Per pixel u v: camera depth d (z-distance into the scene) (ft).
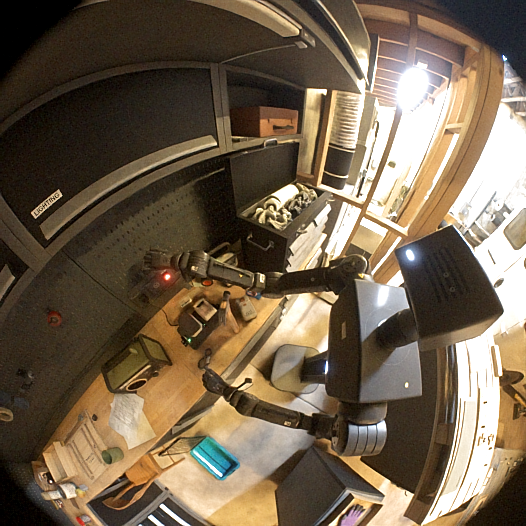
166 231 2.161
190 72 0.672
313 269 1.629
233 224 3.443
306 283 1.623
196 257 1.441
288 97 2.001
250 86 1.691
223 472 2.507
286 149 2.495
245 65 0.869
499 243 2.472
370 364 0.724
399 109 1.218
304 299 6.328
